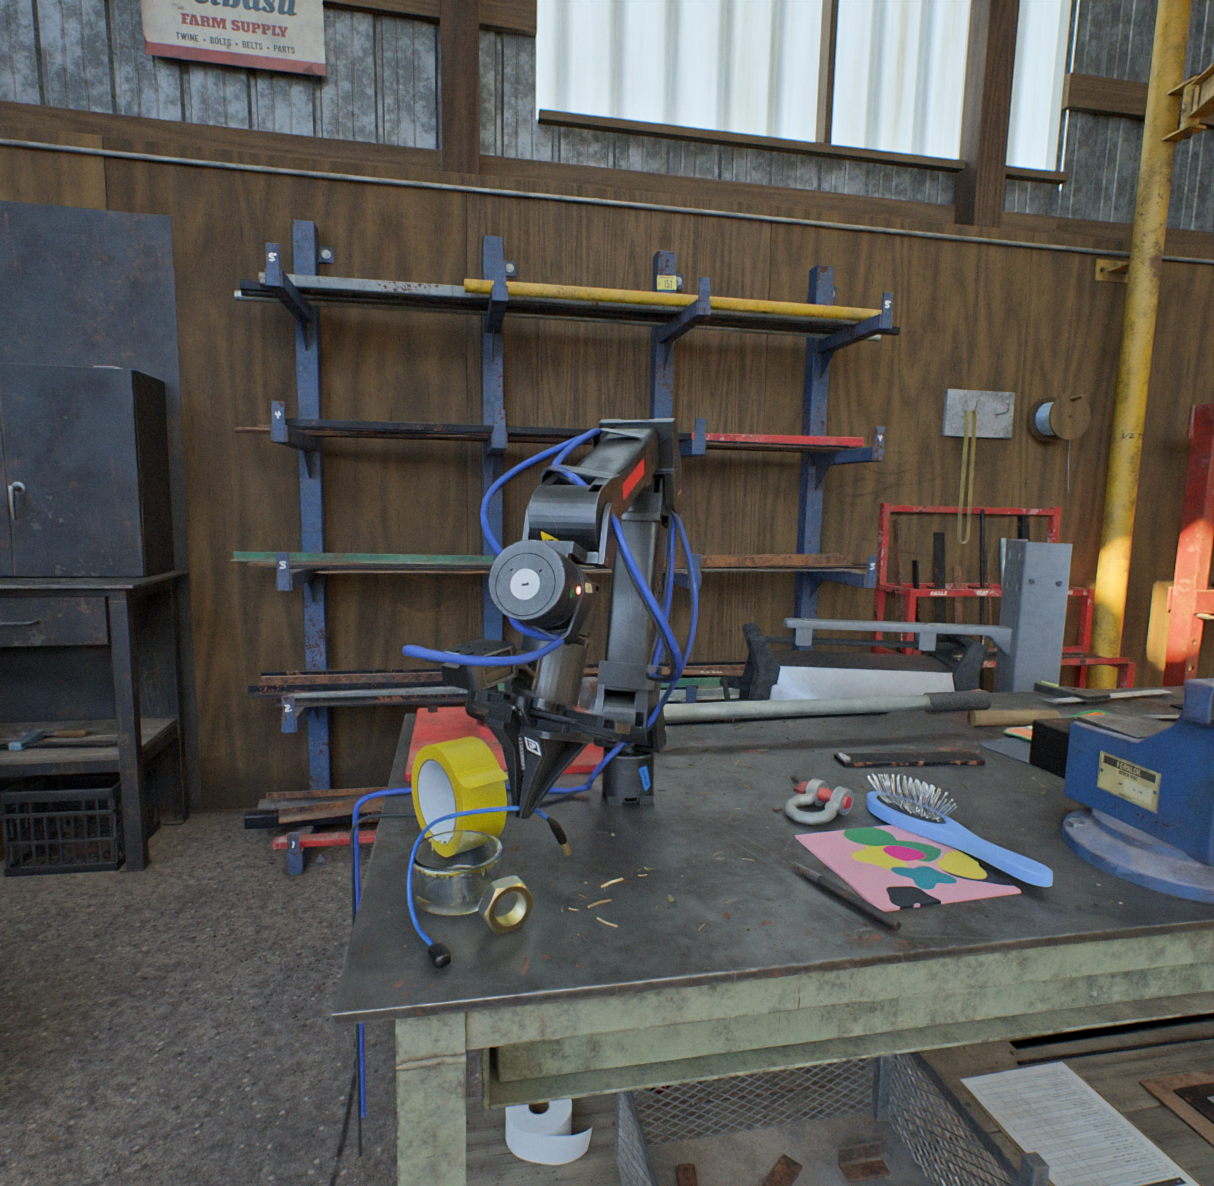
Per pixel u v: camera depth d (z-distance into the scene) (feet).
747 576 10.543
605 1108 4.122
